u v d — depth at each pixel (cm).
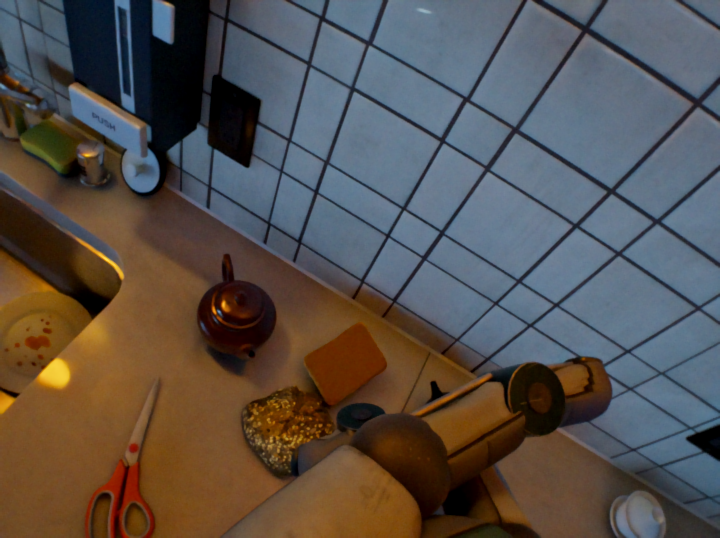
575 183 45.6
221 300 59.9
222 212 76.2
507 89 42.5
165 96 52.4
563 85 39.8
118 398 58.0
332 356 65.0
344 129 54.2
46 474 50.9
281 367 66.7
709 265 44.1
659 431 63.6
